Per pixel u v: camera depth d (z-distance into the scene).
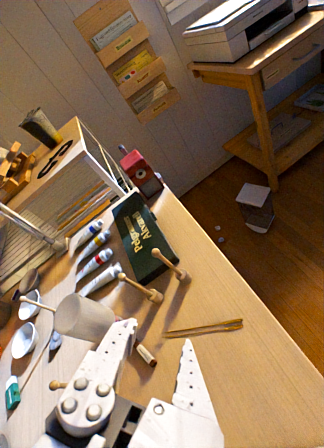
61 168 0.530
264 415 0.208
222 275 0.331
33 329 0.430
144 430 0.070
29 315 0.491
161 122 1.219
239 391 0.231
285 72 0.775
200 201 1.462
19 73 0.836
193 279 0.352
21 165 0.767
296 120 1.204
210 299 0.318
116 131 1.151
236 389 0.234
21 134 0.971
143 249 0.414
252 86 0.767
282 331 0.247
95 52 0.898
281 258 0.981
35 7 0.736
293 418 0.195
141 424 0.072
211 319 0.299
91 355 0.098
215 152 1.490
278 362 0.230
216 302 0.310
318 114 1.183
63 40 0.833
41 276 0.572
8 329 0.507
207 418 0.077
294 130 1.165
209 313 0.305
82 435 0.067
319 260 0.889
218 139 1.437
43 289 0.533
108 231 0.540
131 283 0.303
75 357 0.366
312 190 1.097
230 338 0.272
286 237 1.027
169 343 0.306
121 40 0.870
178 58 1.049
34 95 0.905
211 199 1.424
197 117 1.286
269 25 0.743
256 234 1.120
